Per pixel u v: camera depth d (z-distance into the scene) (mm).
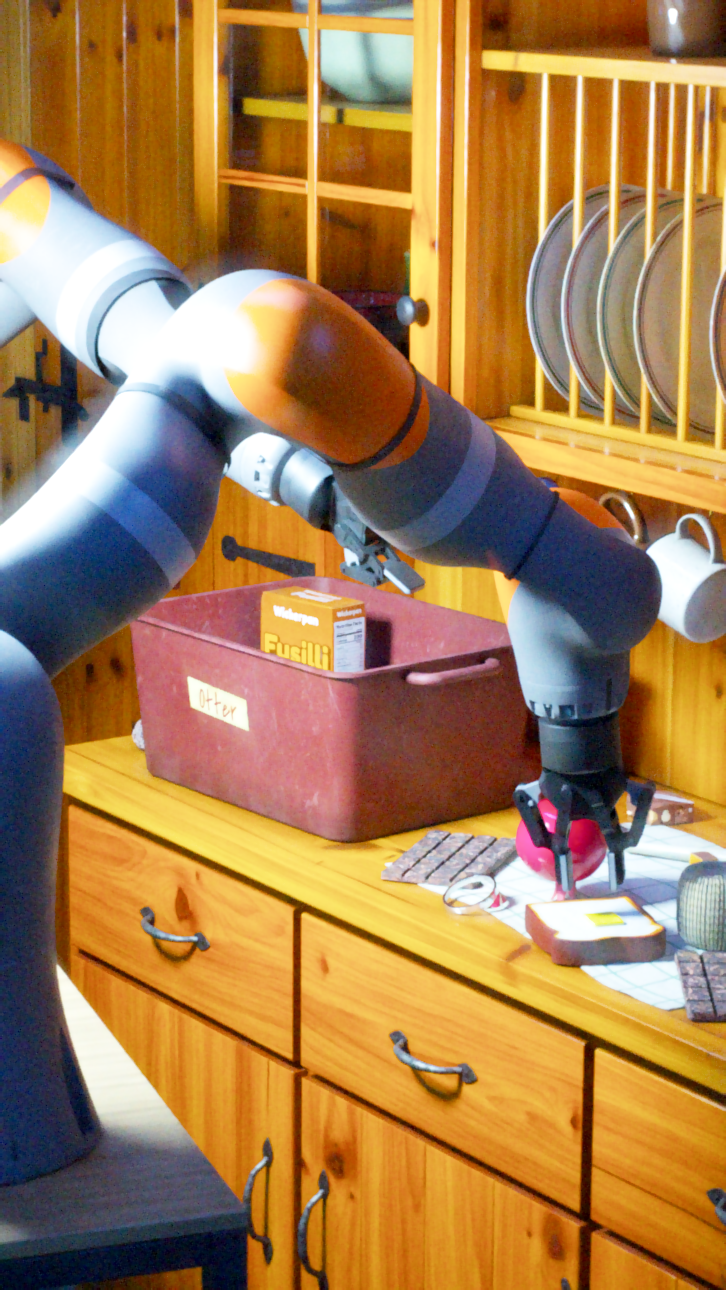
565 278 3192
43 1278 2495
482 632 3530
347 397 2626
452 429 2750
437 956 3072
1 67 4599
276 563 4162
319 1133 3315
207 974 3462
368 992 3206
